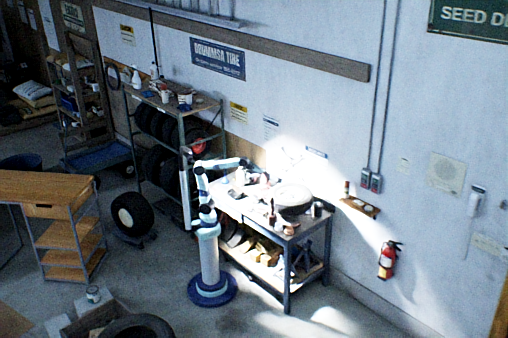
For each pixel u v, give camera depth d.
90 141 7.218
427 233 3.611
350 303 4.429
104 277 4.803
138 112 5.493
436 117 3.223
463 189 3.256
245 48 4.404
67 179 4.607
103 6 6.257
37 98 8.184
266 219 4.155
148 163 5.634
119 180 6.499
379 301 4.229
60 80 7.488
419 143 3.394
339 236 4.372
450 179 3.291
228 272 4.834
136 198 5.058
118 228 5.351
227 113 5.040
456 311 3.657
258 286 4.649
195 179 5.244
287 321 4.253
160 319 3.604
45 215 4.346
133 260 5.025
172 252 5.129
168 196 6.074
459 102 3.065
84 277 4.715
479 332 3.562
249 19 4.286
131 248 5.202
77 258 4.681
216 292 4.454
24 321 4.305
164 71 5.724
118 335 3.661
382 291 4.194
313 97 4.020
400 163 3.576
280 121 4.444
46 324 4.156
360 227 4.128
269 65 4.295
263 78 4.417
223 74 4.859
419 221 3.629
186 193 3.972
